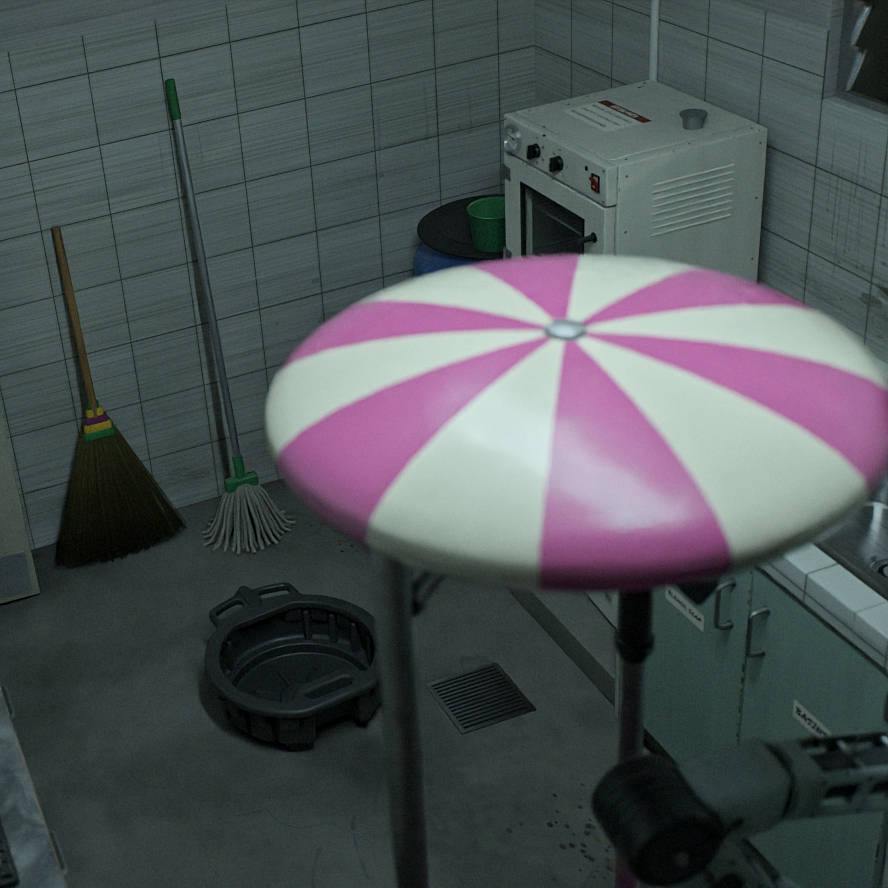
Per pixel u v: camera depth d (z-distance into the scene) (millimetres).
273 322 4310
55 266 4023
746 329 1371
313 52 3973
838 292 3179
